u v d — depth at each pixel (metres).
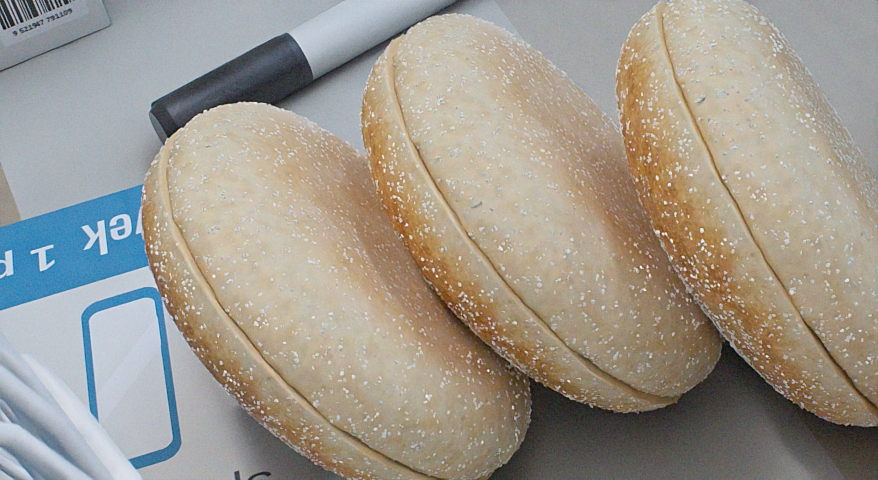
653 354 0.502
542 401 0.568
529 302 0.487
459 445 0.501
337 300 0.484
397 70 0.509
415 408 0.488
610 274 0.491
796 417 0.546
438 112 0.493
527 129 0.499
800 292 0.466
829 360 0.476
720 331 0.505
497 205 0.483
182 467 0.551
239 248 0.481
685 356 0.511
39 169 0.682
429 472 0.503
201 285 0.481
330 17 0.677
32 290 0.616
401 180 0.493
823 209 0.465
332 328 0.480
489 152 0.488
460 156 0.486
